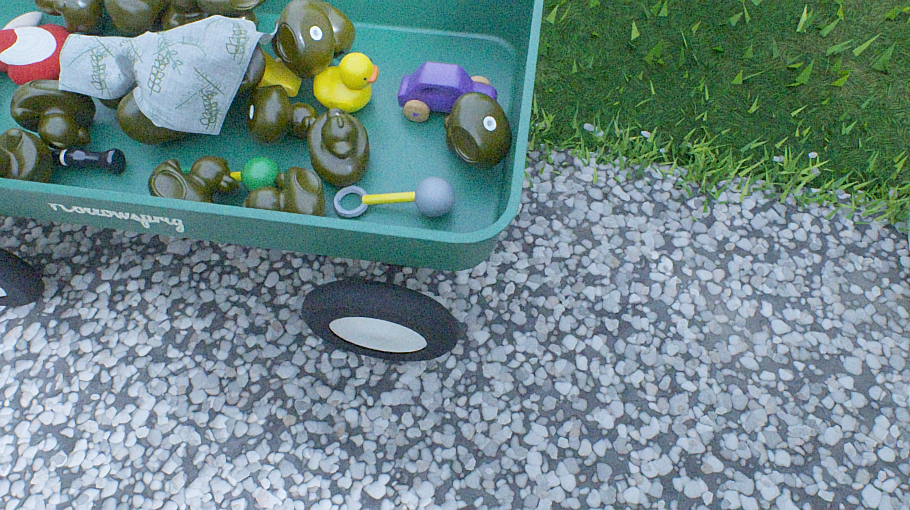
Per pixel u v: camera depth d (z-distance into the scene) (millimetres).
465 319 890
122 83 740
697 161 996
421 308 704
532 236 953
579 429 814
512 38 854
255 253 947
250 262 939
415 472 792
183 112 711
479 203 742
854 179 993
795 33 1149
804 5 1184
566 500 773
